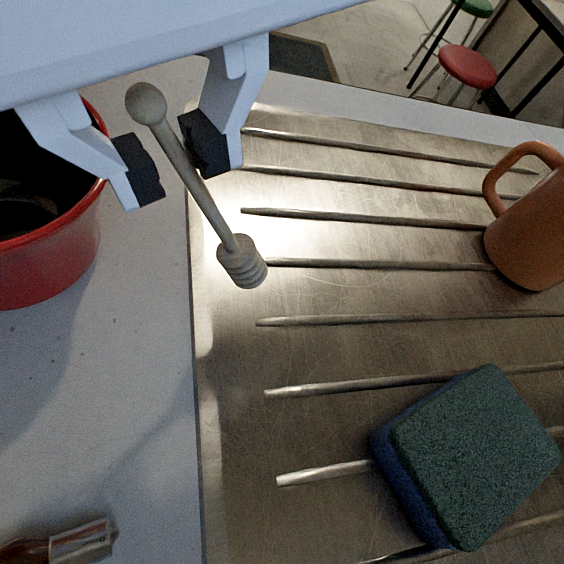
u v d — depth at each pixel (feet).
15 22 0.215
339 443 0.693
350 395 0.748
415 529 0.655
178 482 0.596
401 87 7.867
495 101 8.424
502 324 0.973
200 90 1.109
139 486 0.578
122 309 0.710
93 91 0.978
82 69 0.250
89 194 0.512
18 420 0.575
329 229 0.961
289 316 0.785
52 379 0.616
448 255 1.046
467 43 8.685
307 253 0.900
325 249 0.923
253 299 0.793
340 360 0.781
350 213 0.999
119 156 0.365
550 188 0.912
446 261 1.031
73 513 0.539
